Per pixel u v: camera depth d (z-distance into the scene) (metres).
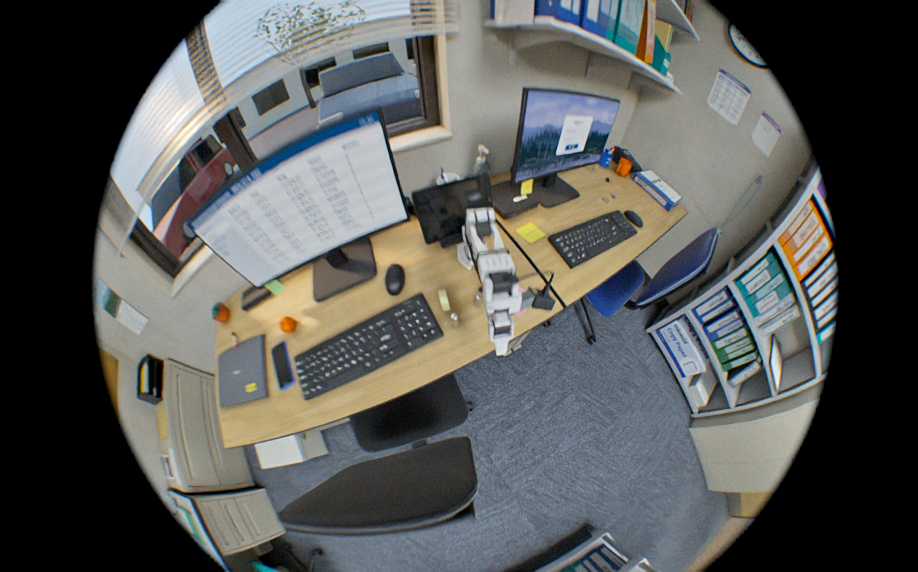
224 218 0.269
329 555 0.437
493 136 0.749
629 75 0.597
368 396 0.453
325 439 0.927
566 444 0.924
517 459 0.906
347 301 0.584
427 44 0.412
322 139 0.293
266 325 0.538
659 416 0.907
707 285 0.820
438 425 0.651
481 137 0.733
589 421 0.977
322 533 0.139
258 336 0.497
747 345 0.450
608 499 0.685
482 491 0.815
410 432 0.634
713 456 0.491
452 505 0.191
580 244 0.653
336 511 0.174
